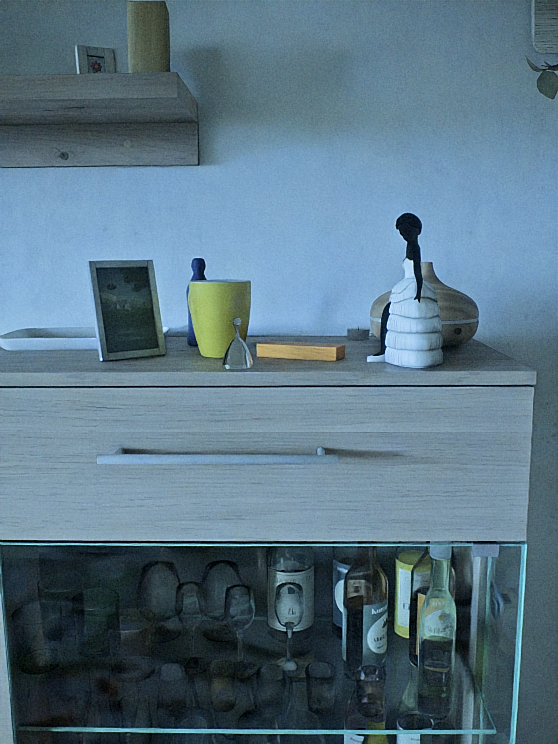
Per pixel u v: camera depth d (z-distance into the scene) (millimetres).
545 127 1252
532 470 1352
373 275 1299
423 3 1223
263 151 1267
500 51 1233
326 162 1269
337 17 1229
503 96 1245
